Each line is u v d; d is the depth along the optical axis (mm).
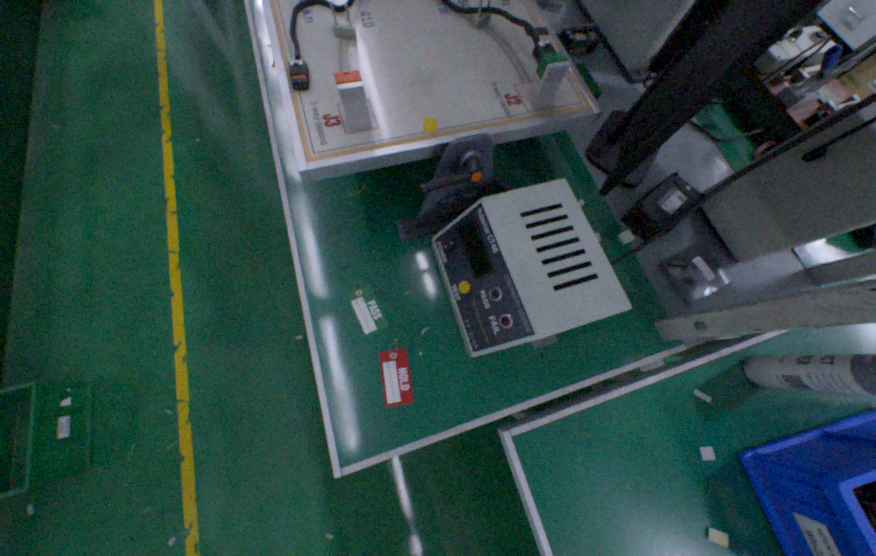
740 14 264
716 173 547
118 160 1355
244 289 1213
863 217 336
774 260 496
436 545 992
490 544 1004
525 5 405
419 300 427
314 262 434
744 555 358
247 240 1280
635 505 366
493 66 363
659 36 540
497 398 393
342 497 1015
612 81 603
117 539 936
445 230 393
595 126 561
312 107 322
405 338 409
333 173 313
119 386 1070
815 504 321
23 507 943
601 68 613
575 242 333
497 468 1078
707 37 310
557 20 651
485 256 342
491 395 394
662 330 431
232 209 1321
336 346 399
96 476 982
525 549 1007
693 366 427
